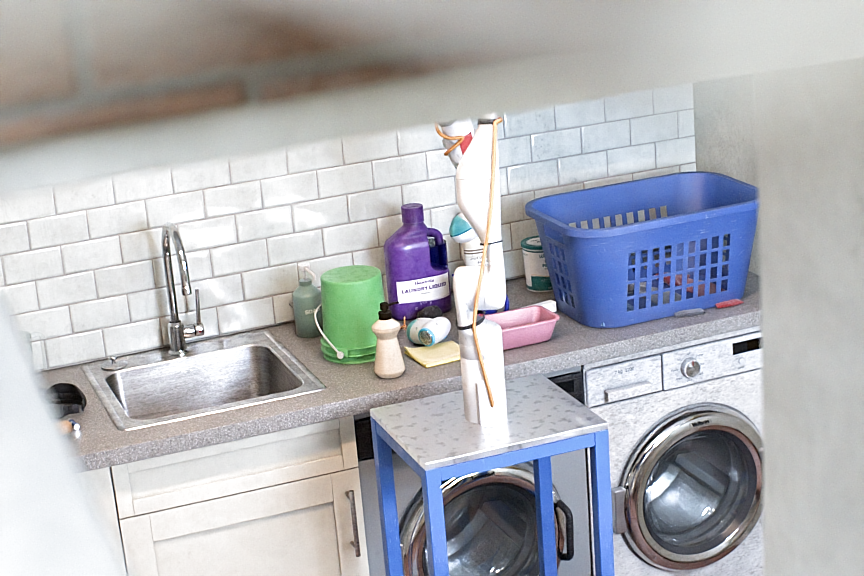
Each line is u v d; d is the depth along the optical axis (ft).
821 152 4.997
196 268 14.289
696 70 0.482
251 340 14.346
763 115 5.269
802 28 0.487
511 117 15.030
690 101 0.489
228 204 14.257
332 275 13.679
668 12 0.469
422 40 3.872
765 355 5.521
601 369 13.894
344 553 13.328
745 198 14.460
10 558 1.970
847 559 5.242
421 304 14.535
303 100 3.863
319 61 3.799
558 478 14.009
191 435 12.468
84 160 3.707
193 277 14.298
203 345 14.316
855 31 0.496
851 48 0.500
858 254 4.907
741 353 14.375
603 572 12.104
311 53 3.784
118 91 3.645
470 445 11.608
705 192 14.986
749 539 14.919
